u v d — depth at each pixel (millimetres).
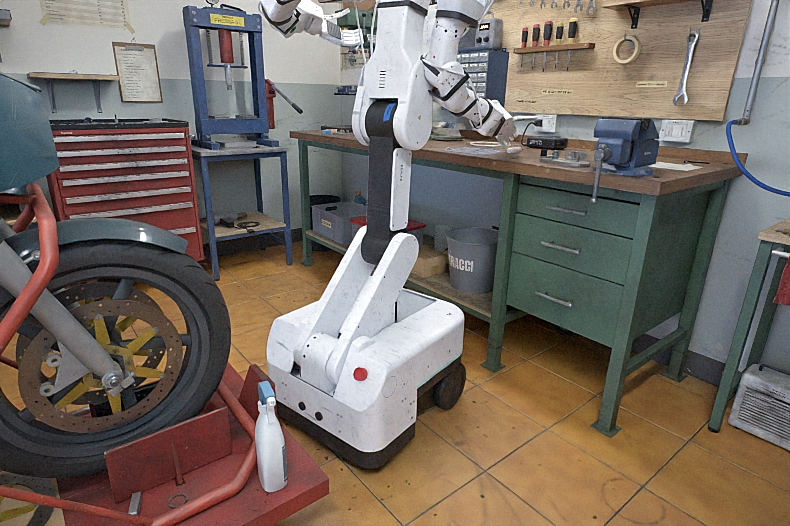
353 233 2927
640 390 1925
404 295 1921
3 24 2381
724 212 1826
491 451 1577
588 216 1606
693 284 1884
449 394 1753
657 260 1645
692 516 1344
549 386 1941
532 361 2125
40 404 998
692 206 1713
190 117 3071
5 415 1000
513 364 2098
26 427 1032
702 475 1491
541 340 2312
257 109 3126
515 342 2289
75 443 1100
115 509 1093
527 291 1868
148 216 2638
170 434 1141
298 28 1679
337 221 2902
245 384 1439
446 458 1543
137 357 2102
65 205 2384
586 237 1627
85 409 1406
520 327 2440
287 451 1281
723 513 1354
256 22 2878
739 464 1539
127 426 1172
